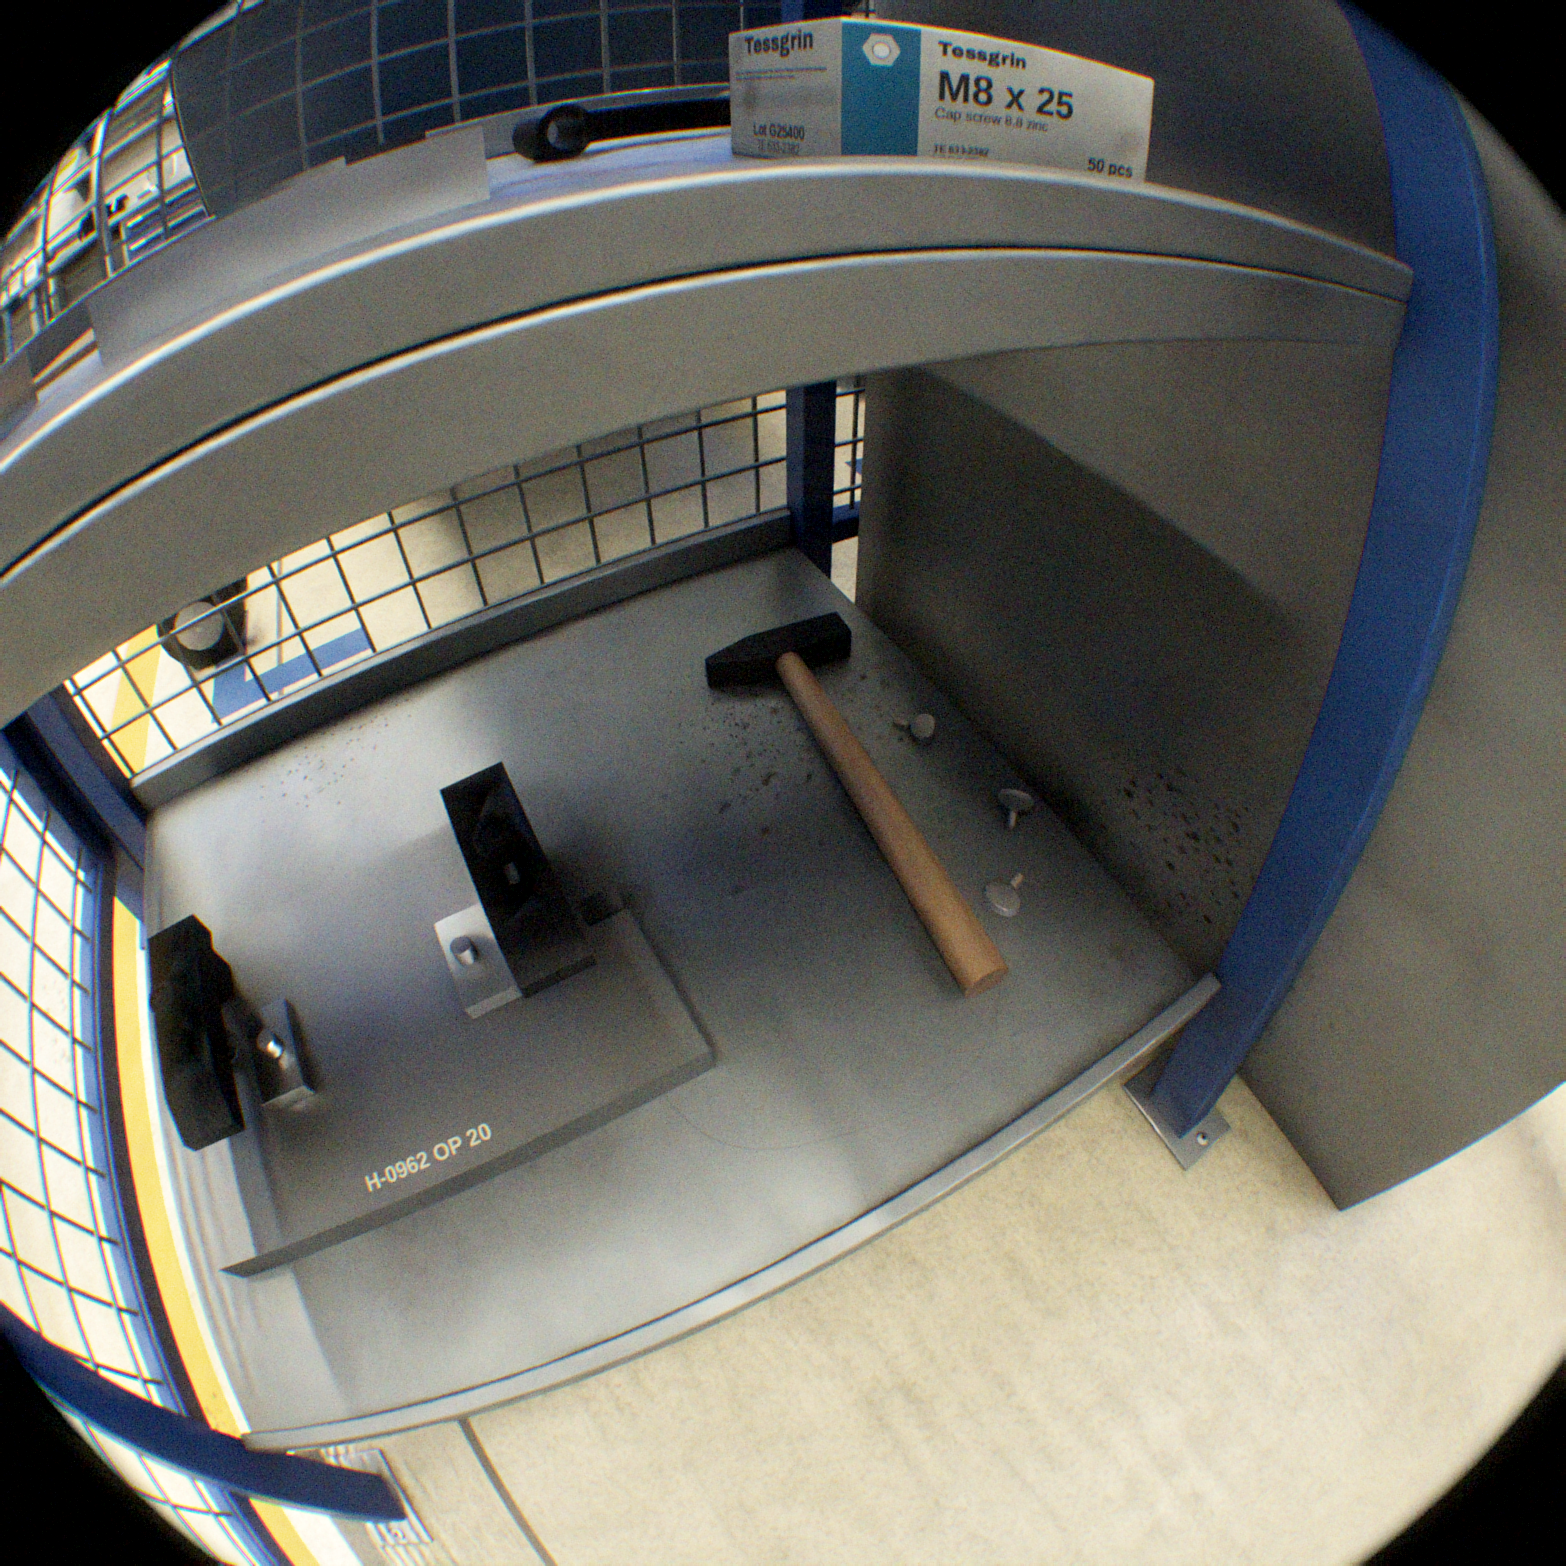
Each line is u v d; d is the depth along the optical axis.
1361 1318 0.360
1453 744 0.276
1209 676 0.416
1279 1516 0.261
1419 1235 0.390
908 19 0.332
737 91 0.179
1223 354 0.311
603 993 0.383
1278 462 0.313
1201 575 0.392
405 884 0.422
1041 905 0.442
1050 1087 0.373
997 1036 0.393
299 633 0.519
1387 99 0.105
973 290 0.104
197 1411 0.235
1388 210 0.182
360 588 0.888
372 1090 0.343
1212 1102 0.456
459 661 0.577
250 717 0.506
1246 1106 0.486
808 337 0.098
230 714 0.751
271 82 0.372
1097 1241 0.436
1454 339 0.152
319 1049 0.355
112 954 0.441
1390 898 0.338
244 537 0.076
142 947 0.554
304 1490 0.222
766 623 0.599
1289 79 0.173
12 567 0.056
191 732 0.736
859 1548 0.307
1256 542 0.348
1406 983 0.338
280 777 0.507
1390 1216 0.408
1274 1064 0.461
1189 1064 0.440
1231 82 0.203
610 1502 0.325
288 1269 0.295
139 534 0.066
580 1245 0.324
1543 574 0.200
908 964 0.421
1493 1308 0.315
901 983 0.414
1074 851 0.465
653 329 0.087
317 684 0.525
